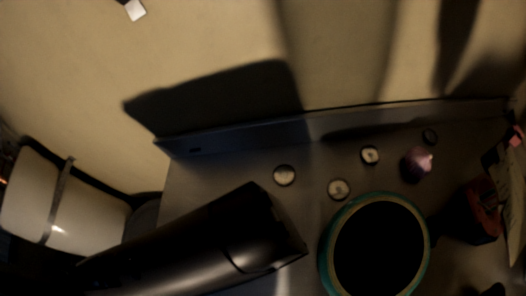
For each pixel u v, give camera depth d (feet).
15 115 0.997
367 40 0.591
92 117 1.116
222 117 1.111
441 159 0.768
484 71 0.397
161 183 2.343
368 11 0.478
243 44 0.691
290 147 1.220
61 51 0.584
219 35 0.656
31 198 1.153
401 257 0.514
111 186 2.943
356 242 0.643
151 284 0.384
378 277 0.513
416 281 0.412
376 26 0.523
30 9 0.278
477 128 0.675
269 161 1.213
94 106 1.009
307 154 1.154
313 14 0.546
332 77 0.797
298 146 1.205
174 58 0.748
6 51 0.367
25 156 1.221
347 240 0.664
